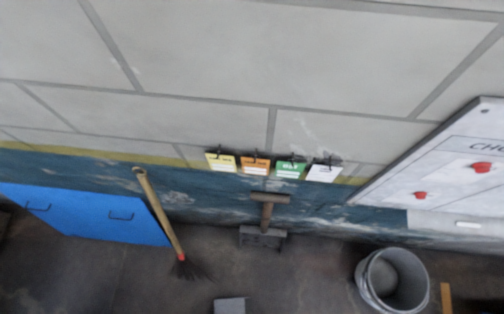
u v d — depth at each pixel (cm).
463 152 52.1
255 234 178.2
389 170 64.5
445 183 67.9
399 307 155.6
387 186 74.6
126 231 174.4
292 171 70.1
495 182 63.9
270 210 106.1
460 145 49.8
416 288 160.4
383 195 82.4
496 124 42.6
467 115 41.3
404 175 66.0
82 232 185.6
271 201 96.2
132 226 165.6
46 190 135.9
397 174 65.9
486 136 46.1
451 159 55.4
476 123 42.9
